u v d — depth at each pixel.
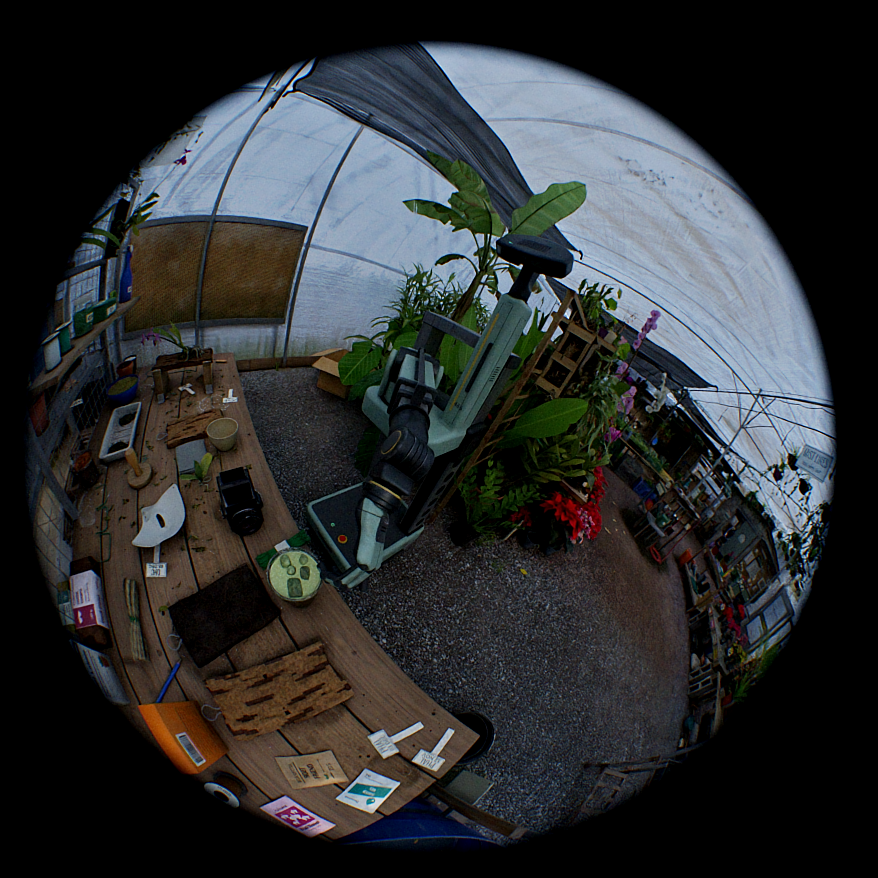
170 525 0.318
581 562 1.974
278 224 1.388
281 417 1.966
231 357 0.918
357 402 2.678
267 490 0.532
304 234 1.659
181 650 0.165
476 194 1.046
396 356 0.712
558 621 1.370
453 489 1.518
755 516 2.294
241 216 1.058
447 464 0.978
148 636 0.131
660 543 3.070
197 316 1.411
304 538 0.478
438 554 1.556
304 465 1.678
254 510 0.416
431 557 1.517
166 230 0.566
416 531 1.334
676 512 2.525
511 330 0.585
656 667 0.994
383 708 0.263
